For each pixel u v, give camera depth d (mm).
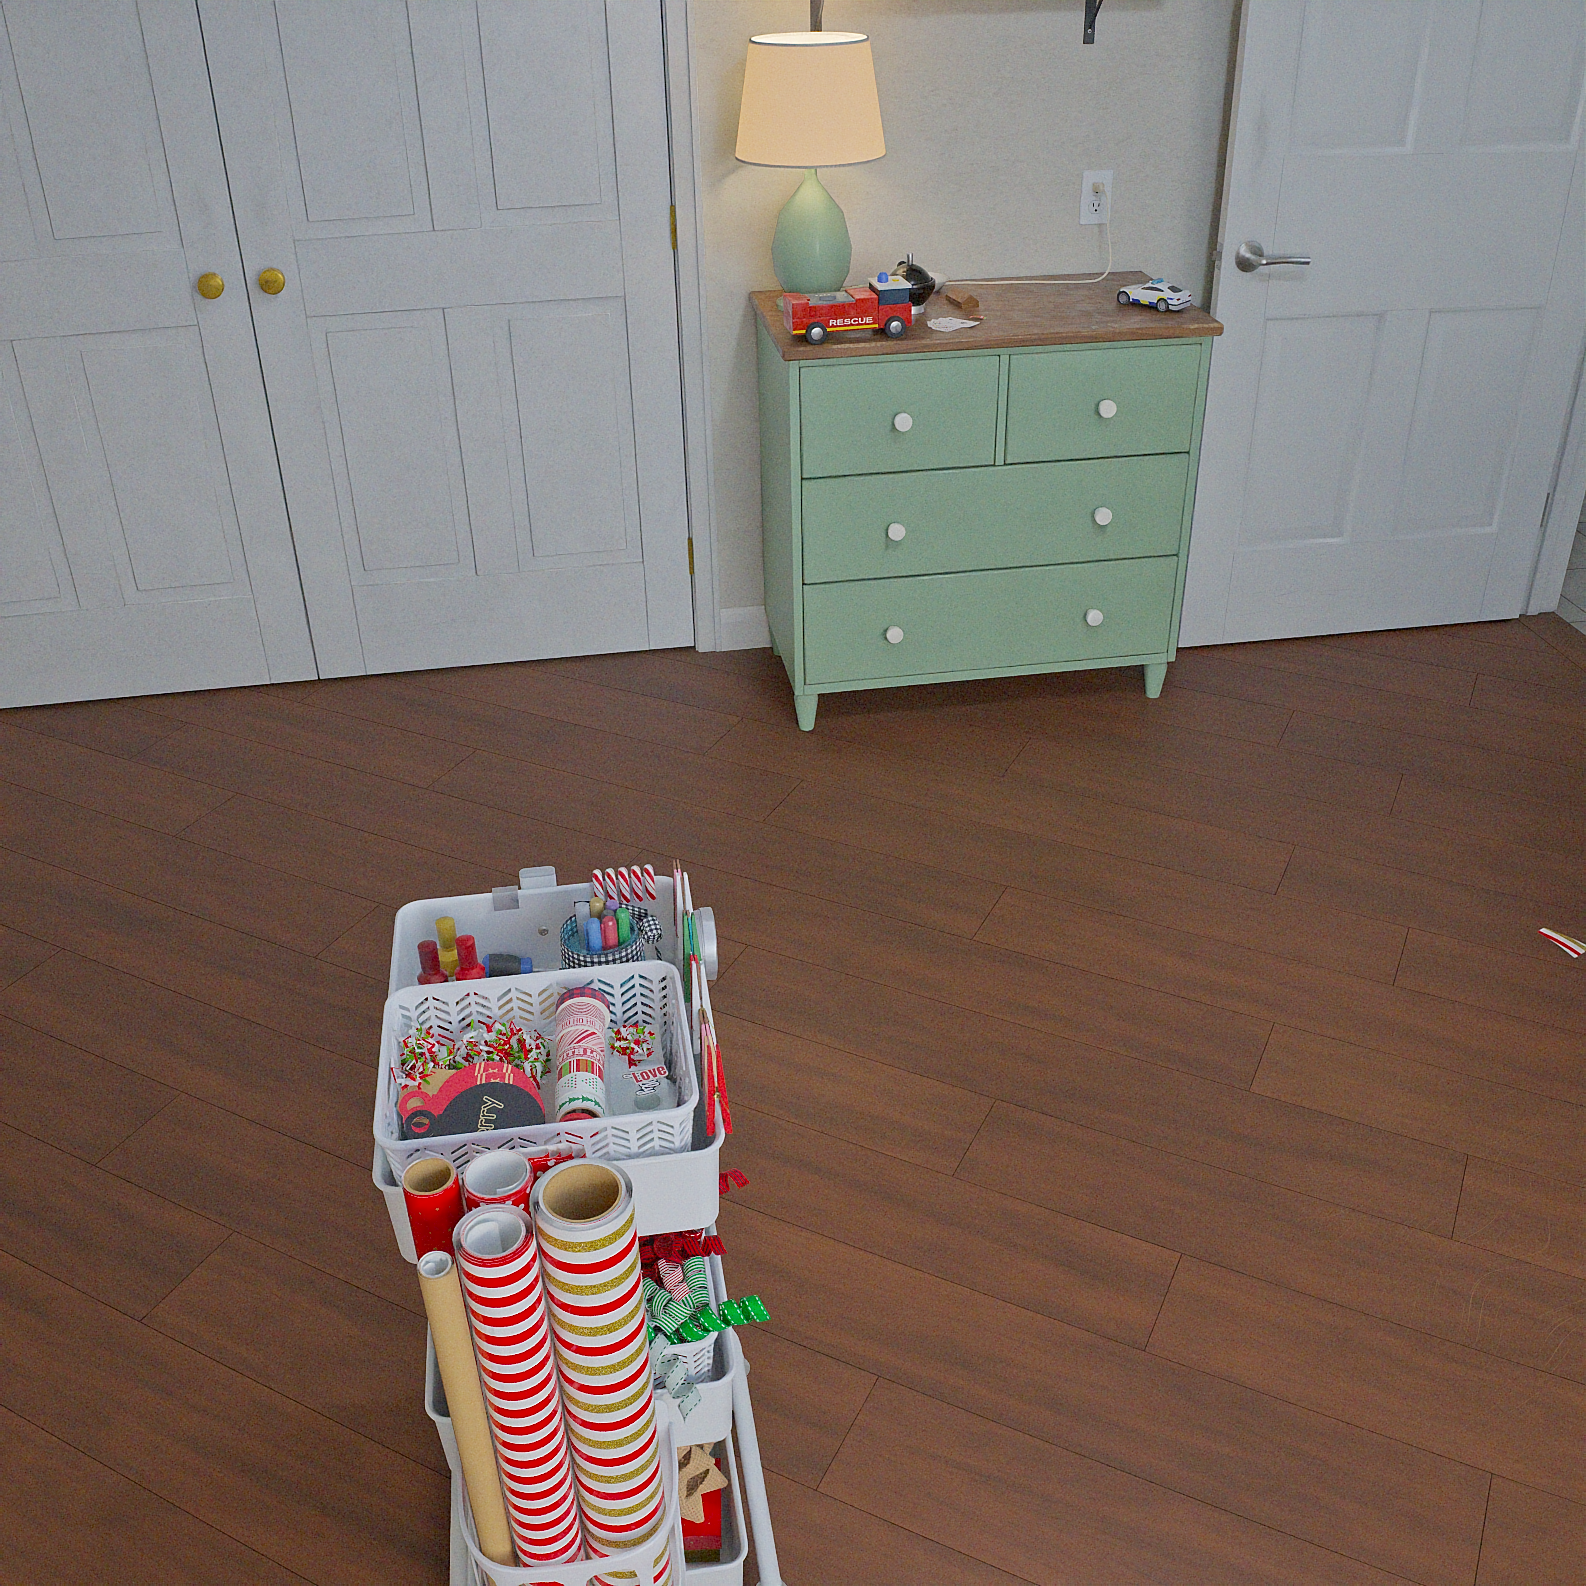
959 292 3228
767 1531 1704
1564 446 3670
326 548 3530
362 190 3157
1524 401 3553
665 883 1592
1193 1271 2126
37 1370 2012
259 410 3349
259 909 2907
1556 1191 2231
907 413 3091
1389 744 3352
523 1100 1308
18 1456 1899
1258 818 3109
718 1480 1651
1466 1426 1899
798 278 3140
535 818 3163
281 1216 2245
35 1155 2356
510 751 3400
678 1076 1361
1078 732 3422
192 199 3111
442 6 3006
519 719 3524
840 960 2743
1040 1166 2305
